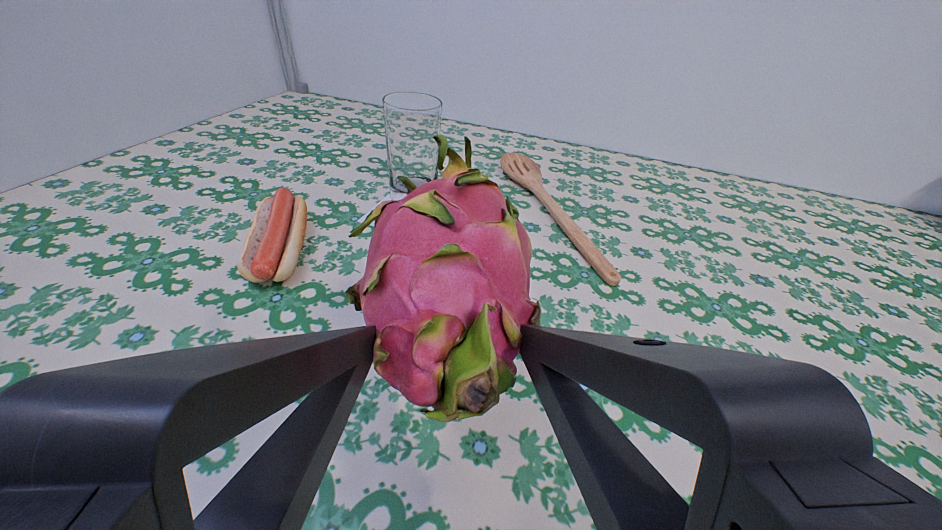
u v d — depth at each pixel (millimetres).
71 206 374
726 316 348
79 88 420
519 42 595
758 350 318
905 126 534
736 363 50
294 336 80
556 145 660
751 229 489
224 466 205
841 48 499
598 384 69
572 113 643
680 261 412
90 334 261
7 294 281
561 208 453
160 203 394
